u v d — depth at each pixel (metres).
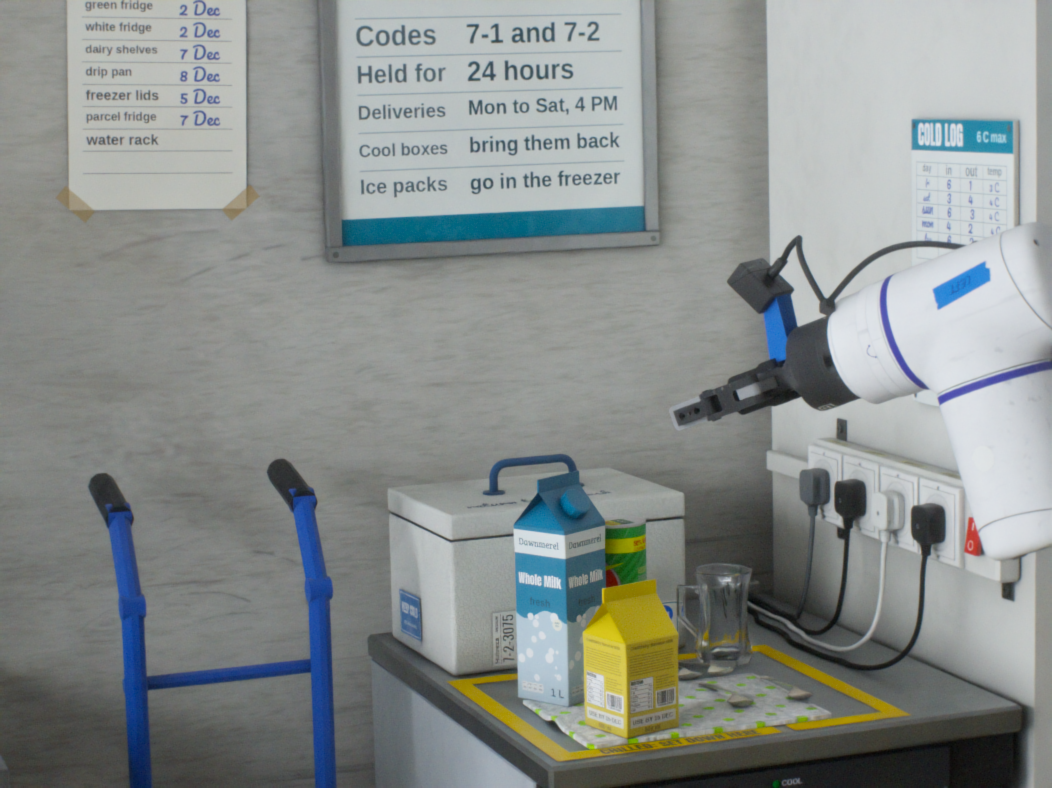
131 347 2.764
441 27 2.838
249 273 2.801
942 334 1.898
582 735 2.361
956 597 2.588
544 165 2.901
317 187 2.818
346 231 2.826
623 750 2.319
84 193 2.724
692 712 2.434
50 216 2.716
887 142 2.667
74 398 2.748
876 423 2.736
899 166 2.645
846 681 2.559
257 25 2.772
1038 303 1.851
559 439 2.956
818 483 2.767
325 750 2.641
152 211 2.755
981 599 2.538
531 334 2.928
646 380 2.986
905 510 2.604
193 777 2.846
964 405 1.889
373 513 2.885
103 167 2.728
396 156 2.837
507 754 2.384
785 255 2.025
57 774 2.790
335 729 2.899
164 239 2.763
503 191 2.887
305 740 2.888
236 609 2.841
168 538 2.804
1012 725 2.439
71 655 2.780
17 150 2.696
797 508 2.943
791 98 2.884
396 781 2.781
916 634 2.549
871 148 2.703
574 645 2.466
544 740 2.362
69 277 2.731
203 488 2.811
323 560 2.638
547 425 2.948
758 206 3.012
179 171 2.758
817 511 2.806
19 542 2.745
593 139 2.918
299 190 2.811
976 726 2.424
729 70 2.978
